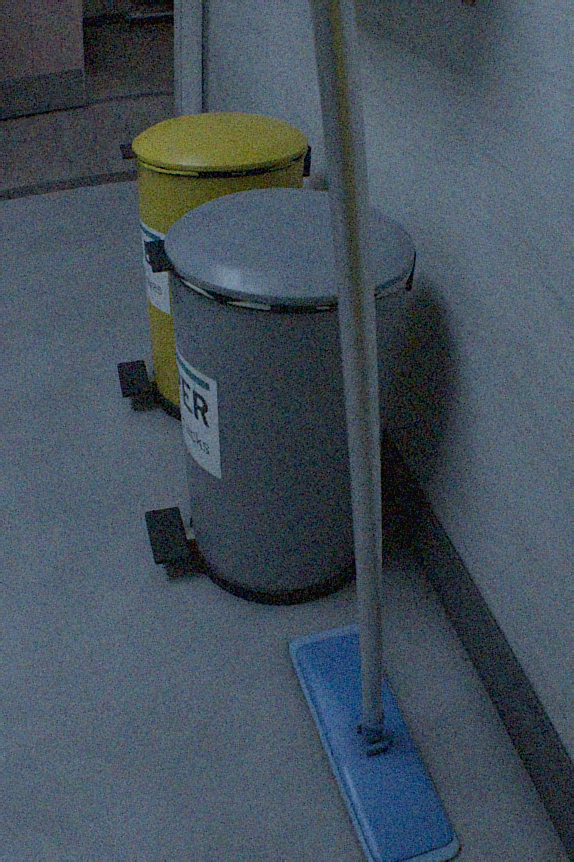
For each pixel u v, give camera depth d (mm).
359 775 857
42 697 943
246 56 1726
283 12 1371
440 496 1072
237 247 790
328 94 353
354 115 360
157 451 1357
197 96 2299
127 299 1785
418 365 1076
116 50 4736
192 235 822
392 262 804
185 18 2097
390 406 1211
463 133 814
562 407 732
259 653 1030
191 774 872
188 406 937
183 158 1071
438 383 1020
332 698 949
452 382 977
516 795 848
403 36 897
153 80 3793
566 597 767
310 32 1243
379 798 831
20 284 1848
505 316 814
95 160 2636
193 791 852
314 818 829
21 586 1095
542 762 832
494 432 885
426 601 1111
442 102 844
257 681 992
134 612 1074
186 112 2327
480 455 931
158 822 812
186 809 830
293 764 891
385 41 954
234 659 1019
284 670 1008
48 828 786
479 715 951
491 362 865
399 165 1007
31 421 1410
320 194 924
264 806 841
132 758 883
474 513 970
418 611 1096
